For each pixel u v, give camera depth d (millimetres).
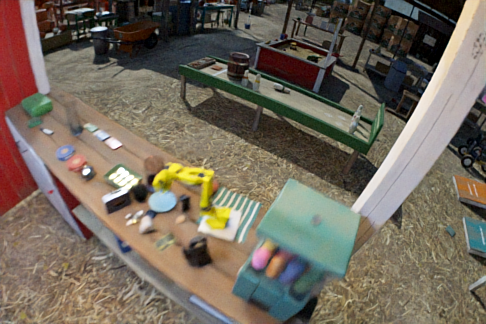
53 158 1124
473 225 2388
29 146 1201
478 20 281
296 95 3196
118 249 1320
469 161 3578
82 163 1107
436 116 424
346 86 5282
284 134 3272
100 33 4253
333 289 1763
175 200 1060
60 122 1354
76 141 1252
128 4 5912
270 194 2433
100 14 5494
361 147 2564
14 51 1214
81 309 1320
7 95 1314
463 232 2414
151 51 4994
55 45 4719
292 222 550
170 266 855
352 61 7444
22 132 1222
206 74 3118
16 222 1630
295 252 500
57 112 1426
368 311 1633
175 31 6189
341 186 2691
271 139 3134
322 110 3004
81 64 4135
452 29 13282
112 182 1061
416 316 1596
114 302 1424
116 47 4752
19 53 1257
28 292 1269
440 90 394
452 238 2317
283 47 5324
